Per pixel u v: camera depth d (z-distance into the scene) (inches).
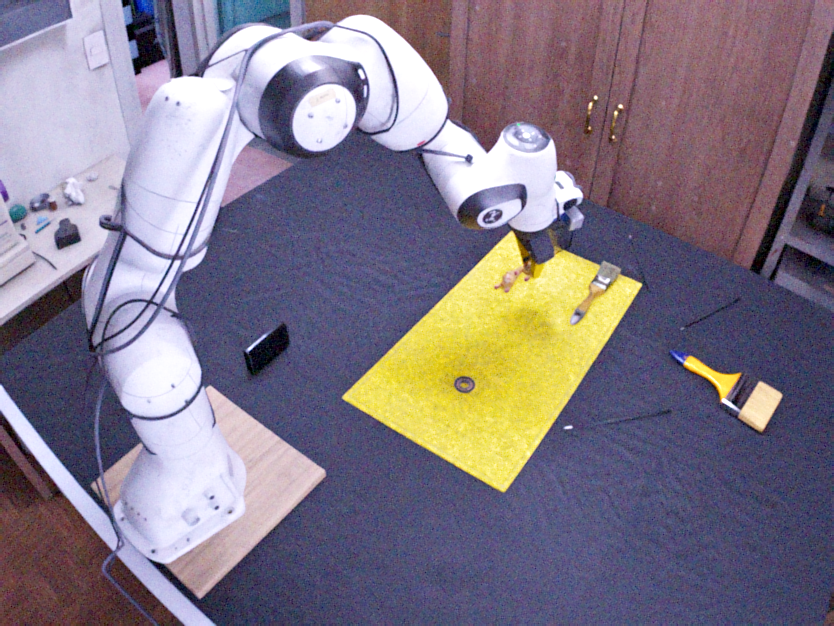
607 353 45.48
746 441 39.37
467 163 35.50
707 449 39.00
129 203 22.53
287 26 155.82
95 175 75.16
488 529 35.00
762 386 42.05
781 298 50.60
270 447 38.14
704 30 50.98
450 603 31.58
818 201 68.27
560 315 48.17
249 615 30.52
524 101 68.00
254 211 58.04
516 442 39.42
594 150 65.87
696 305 49.62
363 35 24.33
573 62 61.54
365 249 53.95
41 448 37.55
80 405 40.42
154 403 23.76
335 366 44.07
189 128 21.43
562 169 70.22
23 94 64.53
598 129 64.08
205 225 24.21
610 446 39.35
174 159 21.70
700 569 32.57
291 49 22.15
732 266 53.71
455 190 35.39
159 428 28.61
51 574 64.28
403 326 47.16
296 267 52.01
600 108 62.48
